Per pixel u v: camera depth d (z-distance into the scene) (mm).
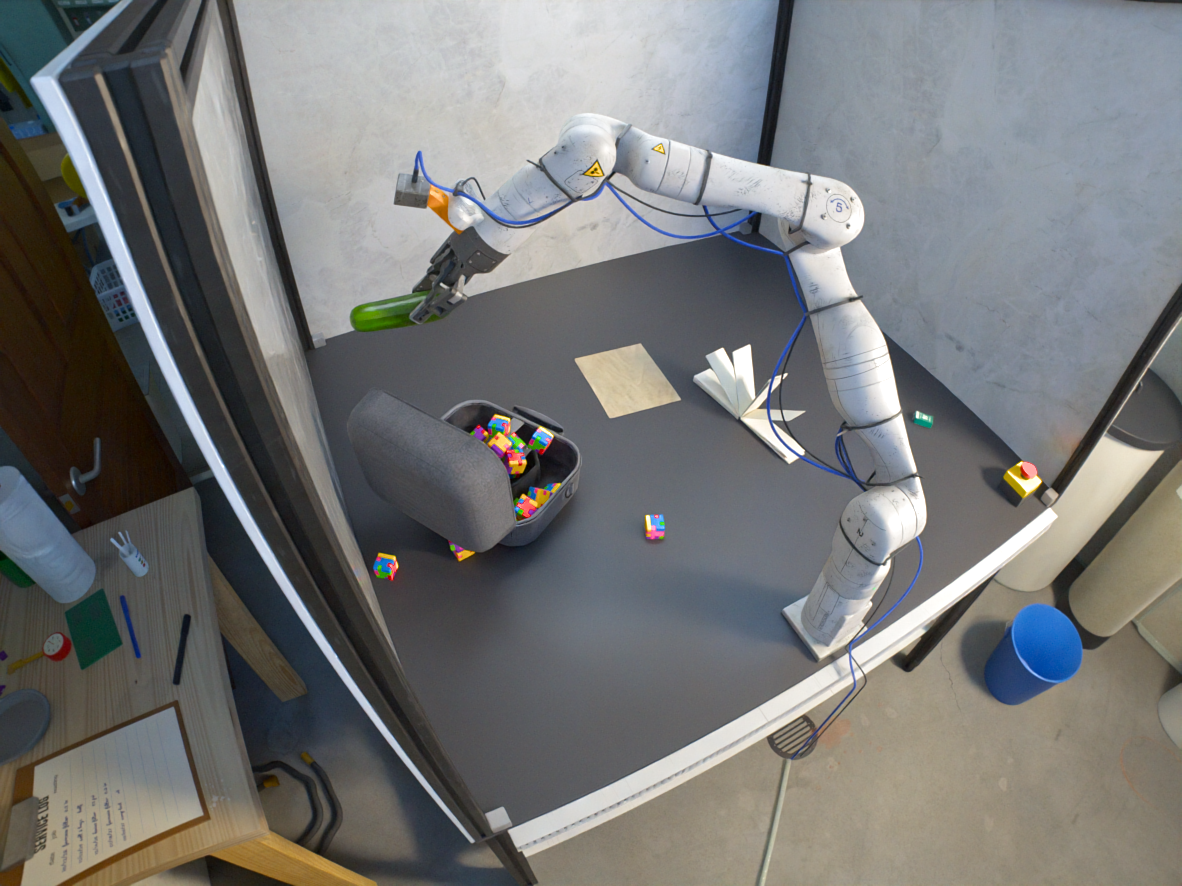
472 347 1593
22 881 712
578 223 1745
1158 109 849
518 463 1206
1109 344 1075
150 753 848
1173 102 830
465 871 1515
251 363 228
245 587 2087
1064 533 1846
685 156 747
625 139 768
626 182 1722
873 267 1644
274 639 1962
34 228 1275
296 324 1512
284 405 614
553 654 1060
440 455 945
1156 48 827
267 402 243
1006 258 1251
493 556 1188
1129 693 1801
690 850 1572
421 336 1621
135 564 1059
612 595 1139
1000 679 1786
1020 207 1167
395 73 1247
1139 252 954
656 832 1609
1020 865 1461
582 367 1547
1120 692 1807
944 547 1211
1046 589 2121
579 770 926
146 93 148
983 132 1175
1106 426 1110
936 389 1537
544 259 1776
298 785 1639
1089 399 1158
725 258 1907
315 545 307
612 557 1193
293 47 1100
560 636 1083
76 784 797
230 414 241
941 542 1219
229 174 615
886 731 1794
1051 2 927
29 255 1211
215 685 953
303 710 1805
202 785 832
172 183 170
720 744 958
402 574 1155
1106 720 1742
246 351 224
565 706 998
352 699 1845
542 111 1471
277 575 308
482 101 1386
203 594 1070
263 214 1247
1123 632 1969
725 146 1780
